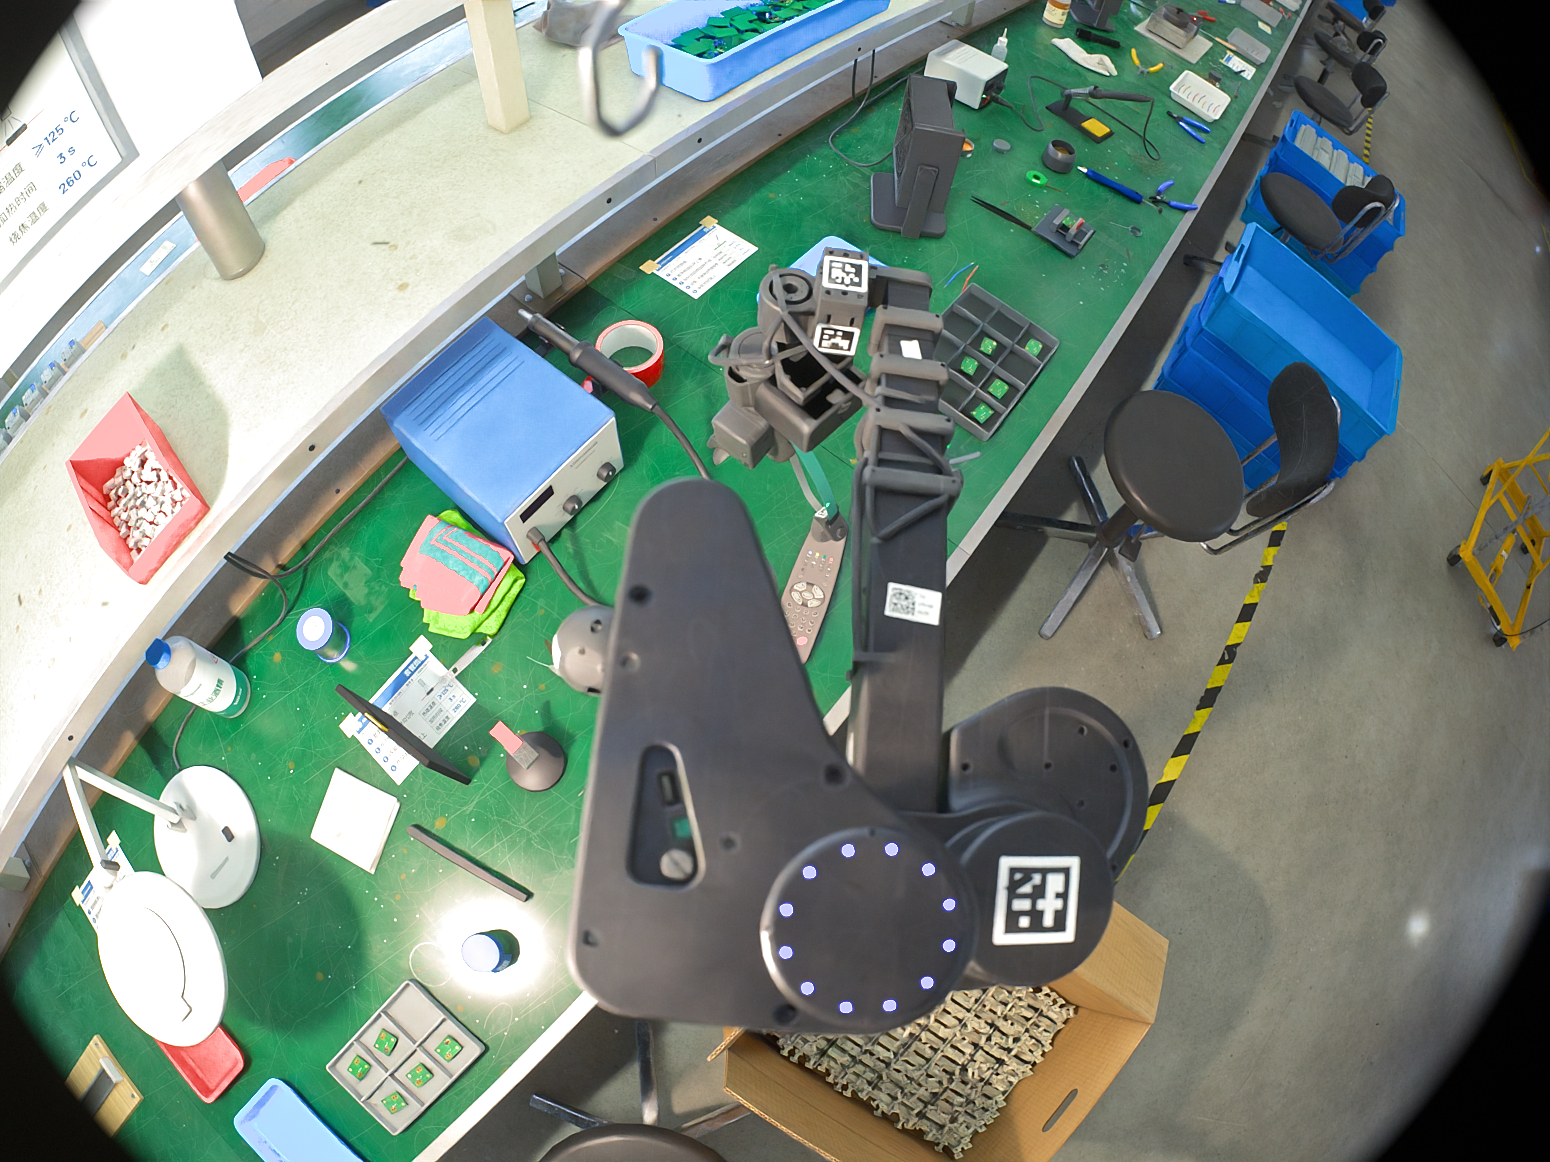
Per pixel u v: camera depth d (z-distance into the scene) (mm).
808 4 941
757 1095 727
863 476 461
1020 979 297
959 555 1012
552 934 802
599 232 1201
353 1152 643
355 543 979
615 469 977
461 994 761
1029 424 1103
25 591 569
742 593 276
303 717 879
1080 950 302
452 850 818
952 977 226
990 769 400
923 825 367
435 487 1017
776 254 1210
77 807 526
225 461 642
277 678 896
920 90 1068
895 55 1487
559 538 996
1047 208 1310
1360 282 2238
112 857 762
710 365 1113
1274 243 1713
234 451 647
